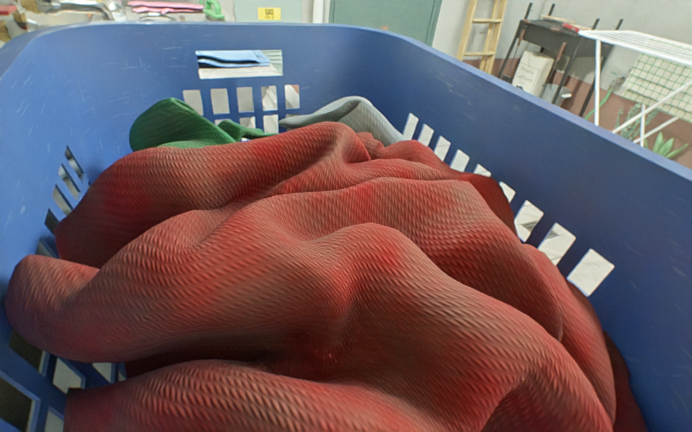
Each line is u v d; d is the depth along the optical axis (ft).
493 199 1.070
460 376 0.505
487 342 0.507
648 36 7.214
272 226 0.603
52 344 0.552
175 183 0.723
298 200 0.714
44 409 0.648
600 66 9.365
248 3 7.666
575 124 0.968
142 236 0.561
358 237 0.606
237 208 0.822
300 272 0.540
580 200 0.968
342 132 0.853
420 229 0.826
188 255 0.514
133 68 1.436
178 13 5.490
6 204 0.725
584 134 0.949
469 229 0.749
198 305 0.505
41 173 0.907
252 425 0.429
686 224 0.777
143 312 0.505
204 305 0.506
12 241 0.707
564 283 0.772
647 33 8.506
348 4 8.540
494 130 1.197
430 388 0.533
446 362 0.521
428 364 0.543
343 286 0.560
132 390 0.530
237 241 0.542
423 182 0.884
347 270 0.571
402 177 0.908
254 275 0.528
